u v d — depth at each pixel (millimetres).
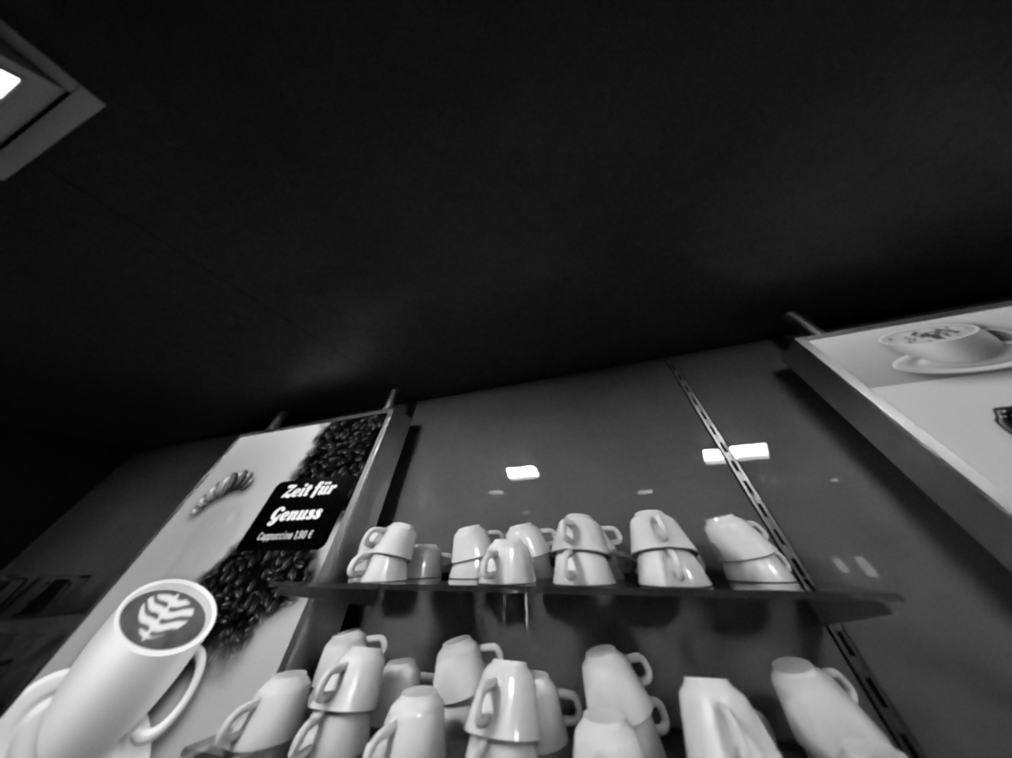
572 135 392
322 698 338
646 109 369
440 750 309
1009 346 460
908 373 478
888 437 455
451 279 592
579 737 275
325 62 332
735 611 432
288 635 488
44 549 1116
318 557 576
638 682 354
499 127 384
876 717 337
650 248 536
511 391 930
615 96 359
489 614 524
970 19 309
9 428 1200
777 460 556
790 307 668
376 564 448
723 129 387
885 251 546
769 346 747
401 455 879
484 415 891
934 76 346
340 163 417
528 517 627
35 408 1073
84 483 1324
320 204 465
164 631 565
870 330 554
